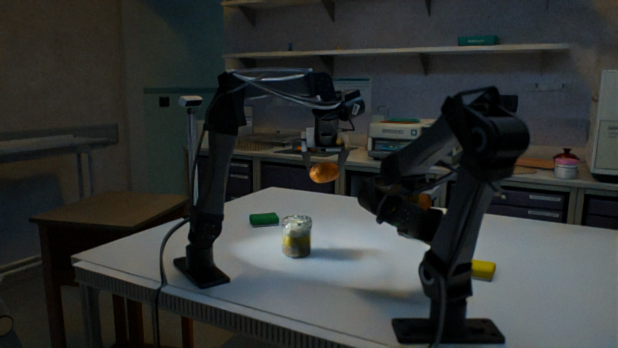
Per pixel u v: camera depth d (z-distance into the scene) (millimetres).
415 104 2443
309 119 2766
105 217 1642
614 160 1599
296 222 1228
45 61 2954
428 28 2350
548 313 907
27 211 2943
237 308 928
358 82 2577
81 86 3198
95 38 3257
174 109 4002
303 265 1148
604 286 1032
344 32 2573
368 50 2305
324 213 1623
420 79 2410
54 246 1655
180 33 3976
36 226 3006
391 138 2040
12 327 2290
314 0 2520
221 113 1021
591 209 1664
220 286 1023
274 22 2778
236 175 2427
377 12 2465
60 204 3143
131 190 3625
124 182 3604
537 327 853
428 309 923
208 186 1048
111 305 2597
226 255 1211
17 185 2871
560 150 2131
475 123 685
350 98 1176
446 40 2317
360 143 2613
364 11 2498
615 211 1624
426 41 2365
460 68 2305
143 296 1036
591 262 1177
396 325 840
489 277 1049
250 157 2369
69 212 1701
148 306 2592
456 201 748
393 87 2487
